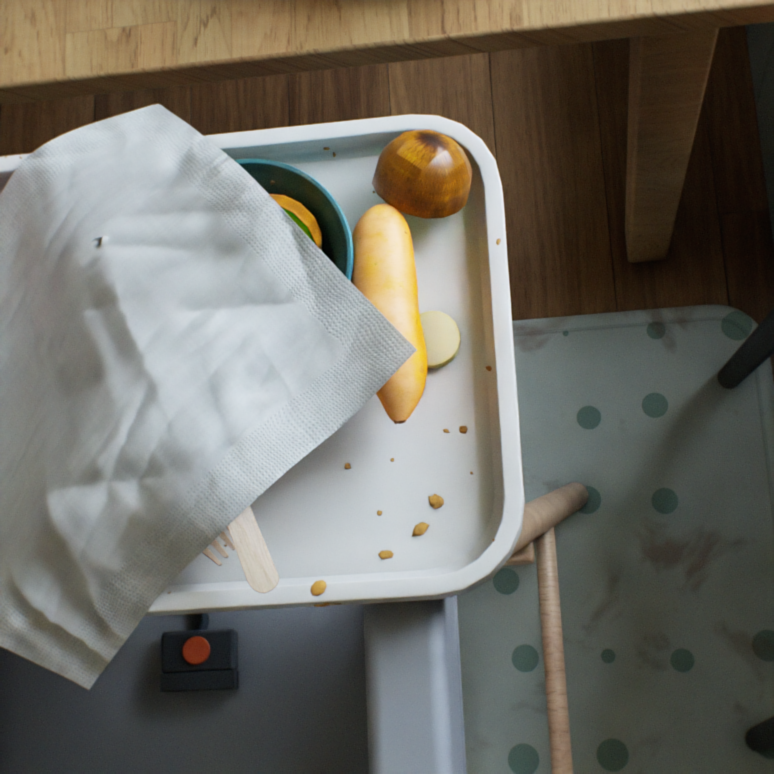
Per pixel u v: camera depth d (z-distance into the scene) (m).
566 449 1.514
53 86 0.872
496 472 0.742
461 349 0.765
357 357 0.717
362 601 0.725
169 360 0.709
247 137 0.801
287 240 0.730
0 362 0.791
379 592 0.716
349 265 0.735
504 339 0.744
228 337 0.718
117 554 0.711
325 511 0.750
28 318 0.789
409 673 0.732
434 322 0.762
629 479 1.495
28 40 0.877
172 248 0.741
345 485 0.753
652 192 1.360
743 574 1.450
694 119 1.202
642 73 1.114
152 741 0.919
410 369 0.713
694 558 1.461
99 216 0.771
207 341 0.716
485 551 0.714
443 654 0.737
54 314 0.767
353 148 0.805
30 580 0.714
